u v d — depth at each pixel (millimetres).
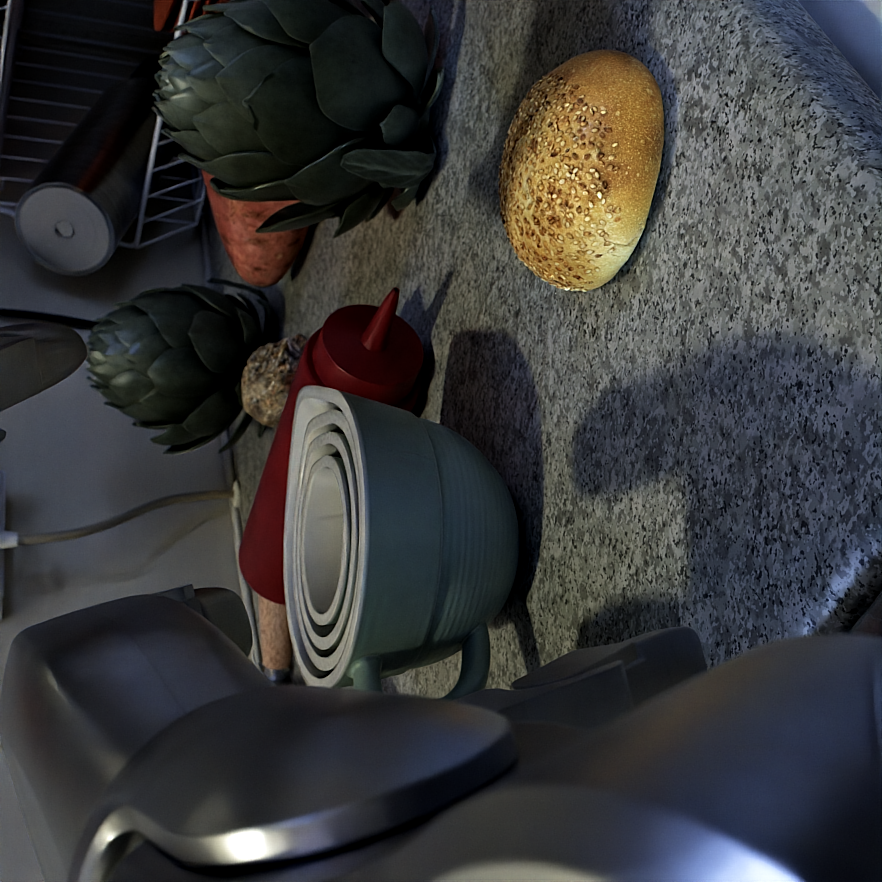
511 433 431
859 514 273
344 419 376
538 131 335
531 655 415
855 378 274
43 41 1098
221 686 156
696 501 329
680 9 339
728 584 316
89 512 787
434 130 511
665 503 342
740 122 312
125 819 118
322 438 396
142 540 797
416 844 82
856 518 274
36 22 1090
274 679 691
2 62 799
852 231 275
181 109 443
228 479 865
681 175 337
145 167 909
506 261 438
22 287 881
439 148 505
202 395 711
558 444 399
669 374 341
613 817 70
